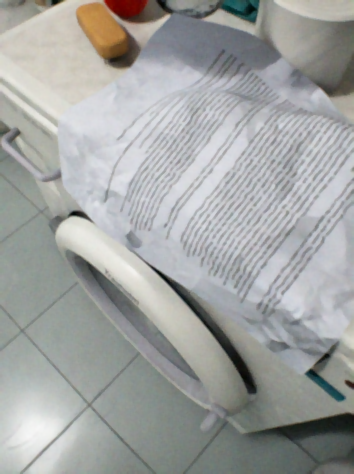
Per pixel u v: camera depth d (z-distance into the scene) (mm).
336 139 324
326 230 320
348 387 331
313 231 321
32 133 491
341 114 404
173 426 1010
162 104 386
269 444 989
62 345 1113
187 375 754
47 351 1104
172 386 1061
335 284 306
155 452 977
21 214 1339
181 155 360
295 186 330
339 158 322
